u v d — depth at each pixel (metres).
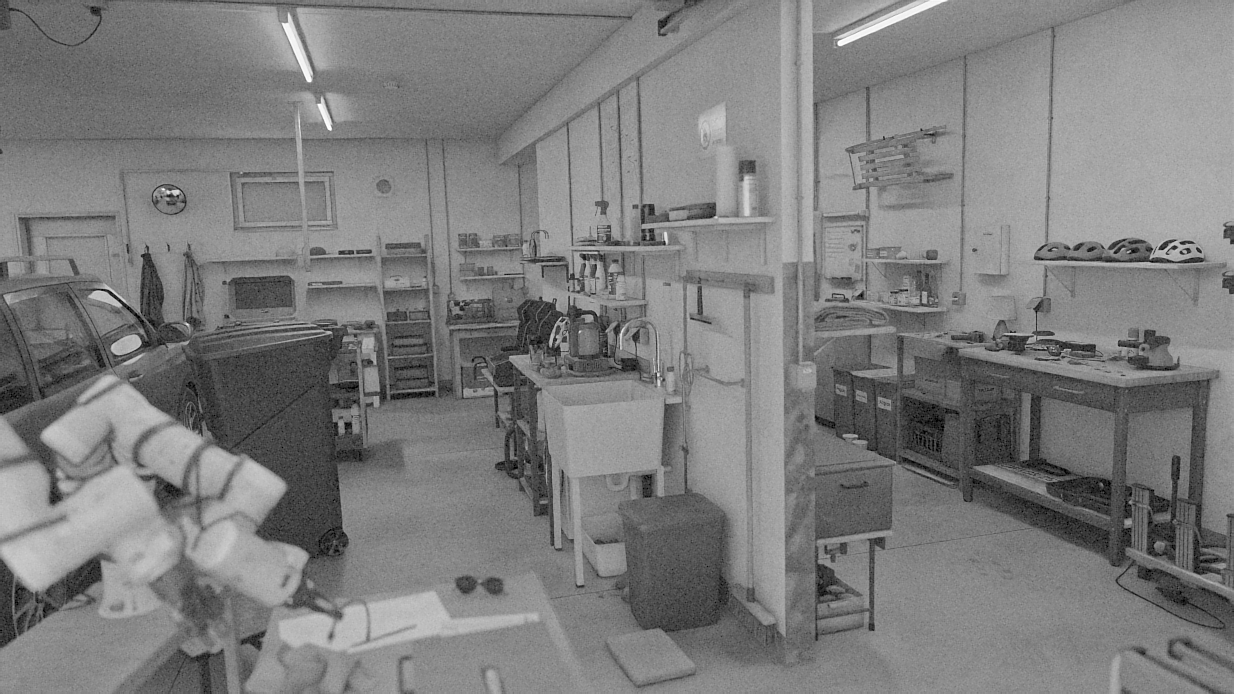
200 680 2.835
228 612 2.318
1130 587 3.726
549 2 3.932
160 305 8.382
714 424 3.662
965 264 5.622
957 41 5.051
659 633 3.354
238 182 8.519
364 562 4.318
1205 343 4.013
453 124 7.884
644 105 4.307
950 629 3.393
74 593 4.045
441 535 4.679
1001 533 4.429
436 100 6.537
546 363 4.858
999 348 4.722
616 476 4.540
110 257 8.391
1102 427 4.626
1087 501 4.159
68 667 1.855
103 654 1.909
